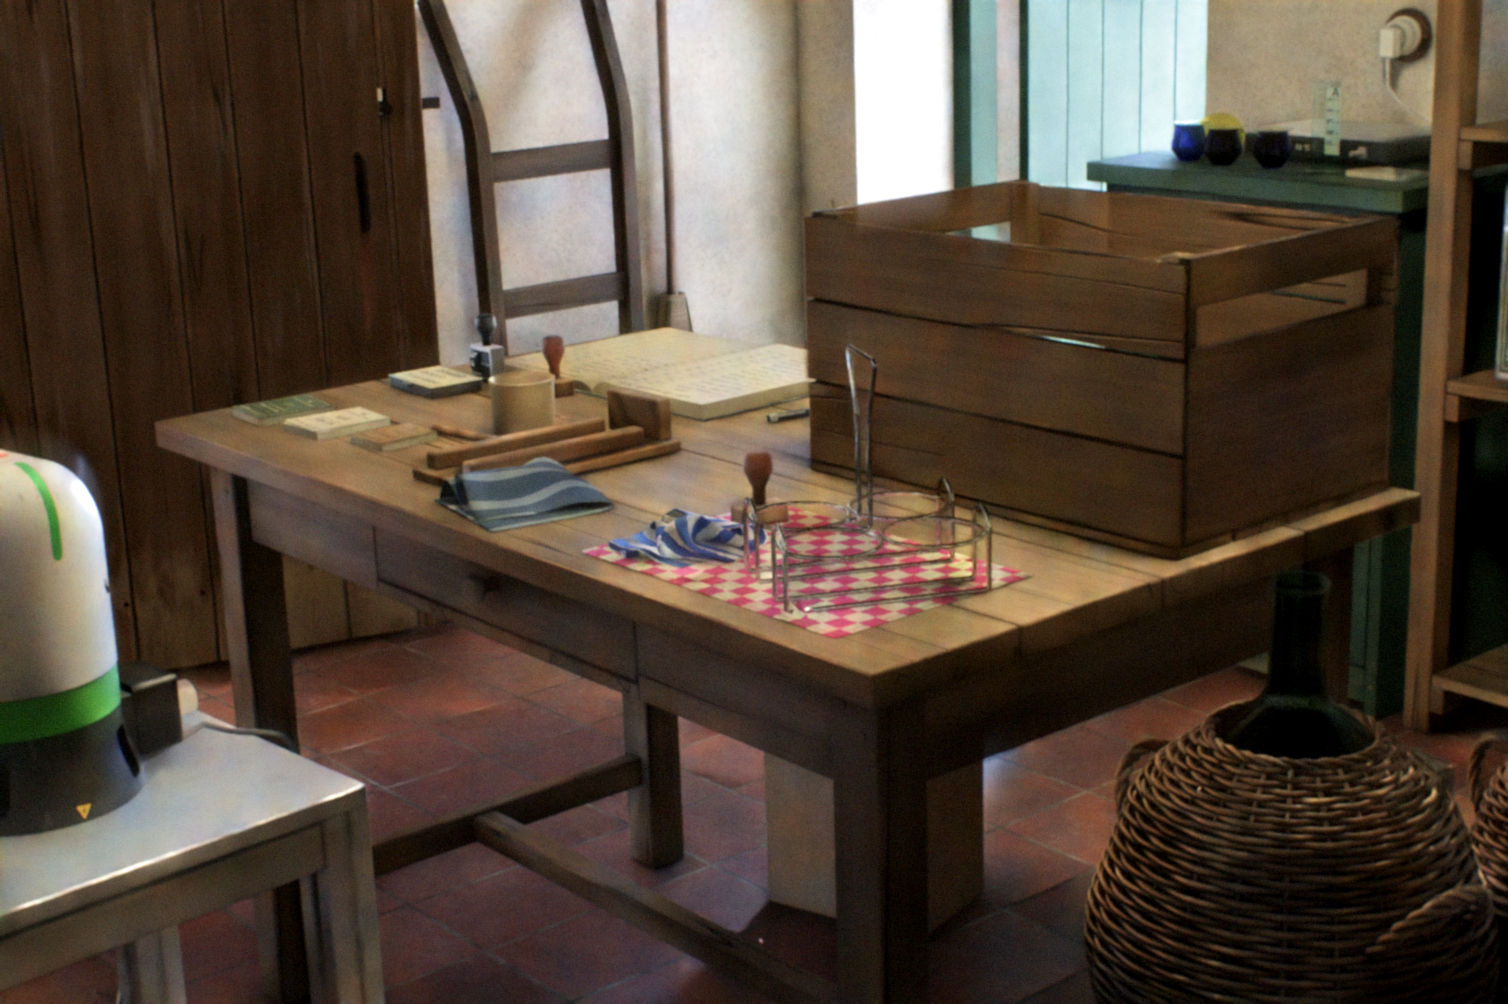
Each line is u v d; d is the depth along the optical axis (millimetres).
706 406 2669
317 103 4059
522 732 3855
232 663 2833
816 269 2356
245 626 2783
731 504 2304
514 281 4820
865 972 1954
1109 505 2110
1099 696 2091
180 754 1691
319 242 4119
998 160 5708
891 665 1816
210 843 1536
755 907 3166
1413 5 3942
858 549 2131
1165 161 3948
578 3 4793
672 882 3254
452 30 4465
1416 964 1664
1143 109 5601
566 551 2160
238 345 4099
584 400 2797
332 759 3763
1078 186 5486
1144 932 1726
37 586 1527
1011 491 2204
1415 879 1671
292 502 2659
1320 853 1662
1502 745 3654
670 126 4949
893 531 2189
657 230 5042
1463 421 3773
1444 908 1624
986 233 5353
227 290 4068
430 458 2424
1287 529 2152
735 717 2060
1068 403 2124
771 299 5299
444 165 4655
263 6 3979
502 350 2904
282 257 4097
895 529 2196
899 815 1915
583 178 4886
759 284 5266
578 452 2449
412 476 2459
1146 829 1744
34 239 3905
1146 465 2066
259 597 2785
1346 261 2151
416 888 3263
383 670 4187
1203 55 5724
